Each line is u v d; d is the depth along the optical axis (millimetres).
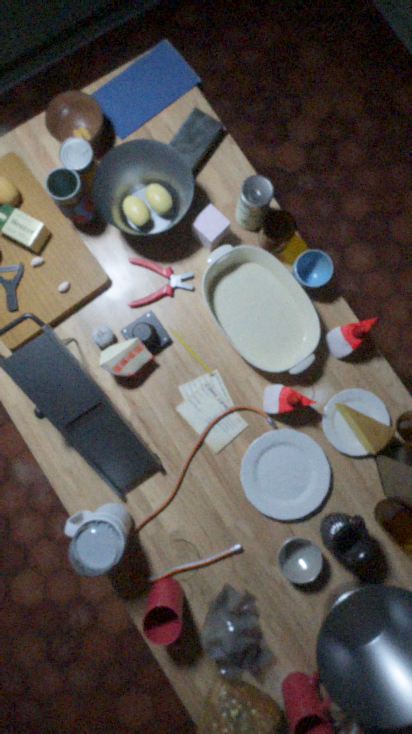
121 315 800
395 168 1642
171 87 838
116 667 1476
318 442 778
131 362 735
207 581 755
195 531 763
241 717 667
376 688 673
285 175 1641
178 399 785
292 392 718
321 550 760
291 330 789
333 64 1683
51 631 1487
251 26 1699
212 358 792
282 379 788
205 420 778
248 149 1651
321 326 797
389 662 702
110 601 1496
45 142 832
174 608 660
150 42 1693
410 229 1620
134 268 809
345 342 740
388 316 1589
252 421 781
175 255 811
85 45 1692
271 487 762
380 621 746
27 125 836
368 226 1621
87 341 796
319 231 1620
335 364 791
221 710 676
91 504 768
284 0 1709
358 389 769
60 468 774
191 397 782
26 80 1679
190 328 798
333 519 704
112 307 802
